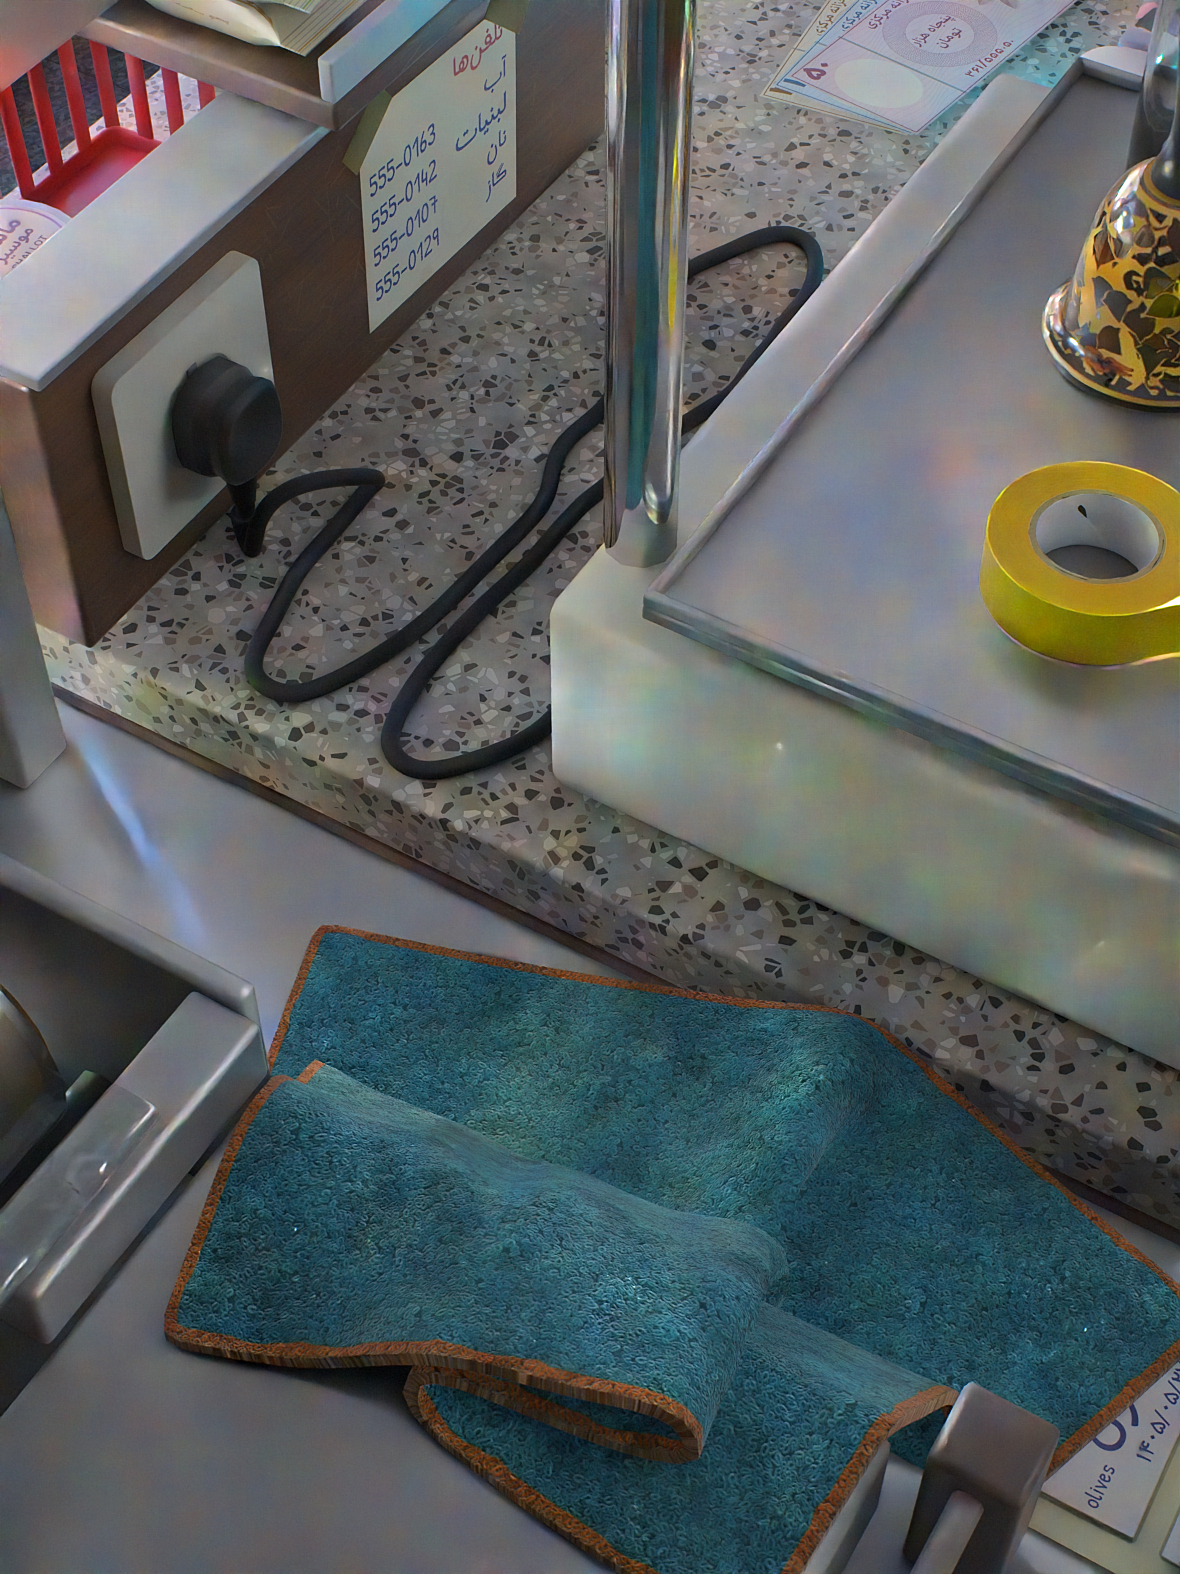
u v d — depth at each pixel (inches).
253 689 34.06
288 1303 23.07
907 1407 23.14
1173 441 30.83
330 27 33.98
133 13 34.85
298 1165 24.00
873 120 42.53
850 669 28.32
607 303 27.21
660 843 32.30
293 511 36.35
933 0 44.84
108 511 33.44
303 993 30.55
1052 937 28.80
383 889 31.80
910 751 28.17
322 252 35.65
